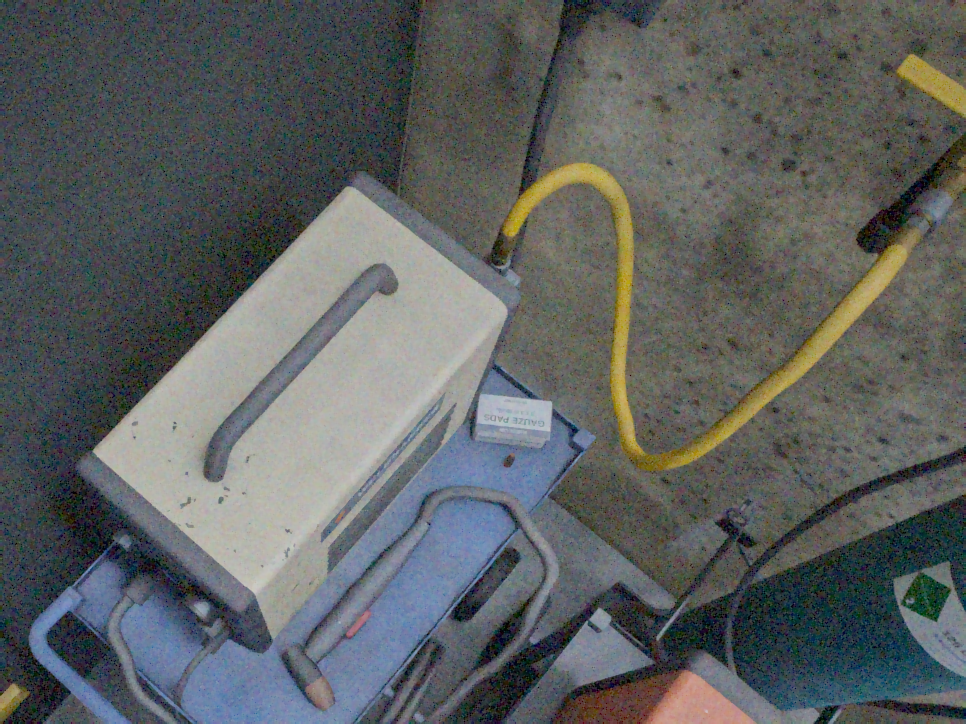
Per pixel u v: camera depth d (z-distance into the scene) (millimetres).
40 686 1550
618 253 861
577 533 1800
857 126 766
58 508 1124
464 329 821
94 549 1318
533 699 1111
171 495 787
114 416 1077
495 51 989
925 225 598
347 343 818
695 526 1492
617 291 901
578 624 1162
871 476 1094
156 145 786
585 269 1172
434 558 1091
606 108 942
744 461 1254
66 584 1323
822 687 941
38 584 1237
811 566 937
